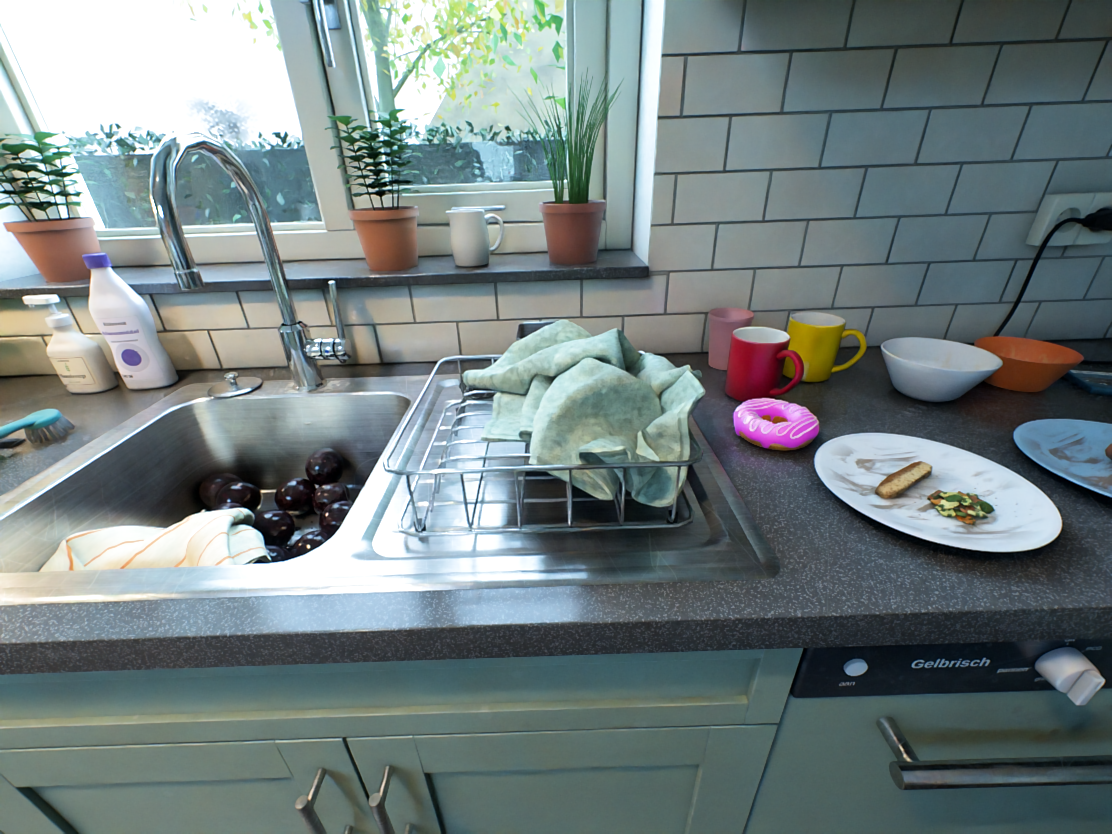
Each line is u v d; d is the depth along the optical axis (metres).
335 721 0.477
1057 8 0.685
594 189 0.961
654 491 0.484
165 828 0.590
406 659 0.402
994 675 0.458
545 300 0.871
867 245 0.834
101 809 0.566
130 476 0.690
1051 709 0.492
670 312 0.885
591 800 0.573
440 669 0.453
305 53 0.834
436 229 0.972
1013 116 0.746
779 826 0.604
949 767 0.449
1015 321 0.902
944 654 0.442
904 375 0.697
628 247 0.994
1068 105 0.740
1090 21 0.692
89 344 0.816
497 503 0.533
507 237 0.981
